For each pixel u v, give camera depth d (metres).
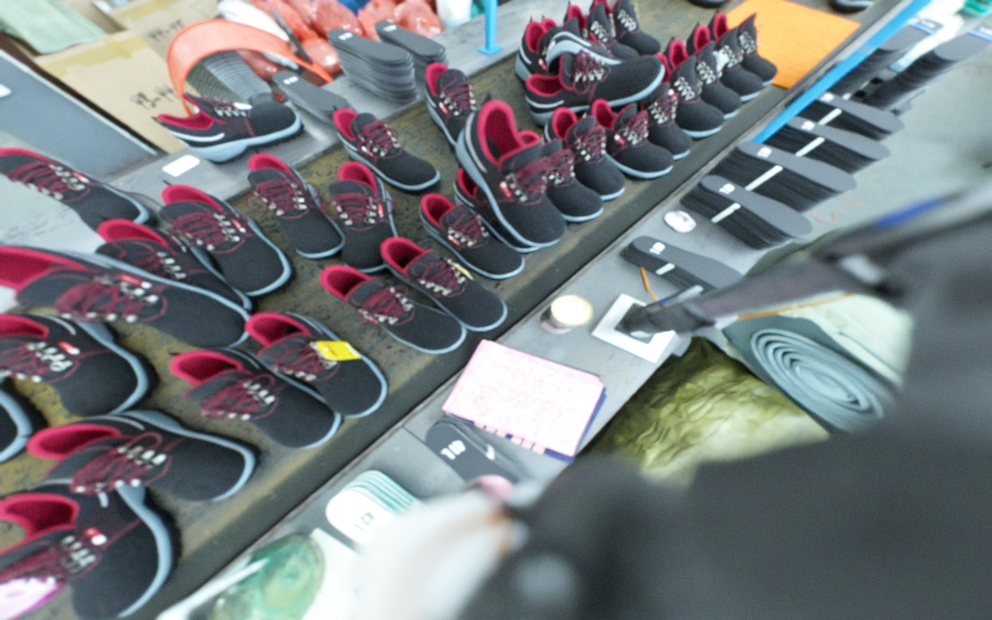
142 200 0.655
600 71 0.596
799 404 0.555
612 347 0.549
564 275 0.604
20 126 1.269
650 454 0.632
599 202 0.594
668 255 0.565
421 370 0.527
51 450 0.385
